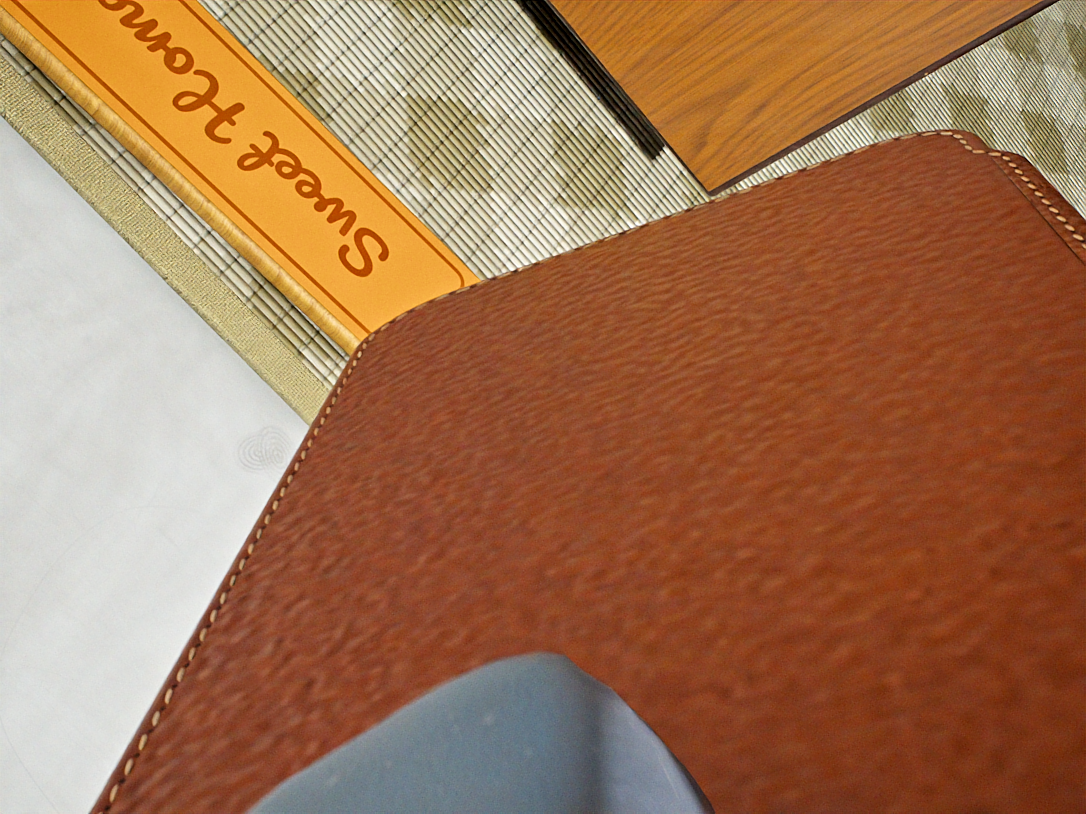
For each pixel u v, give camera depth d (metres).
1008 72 0.817
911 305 0.117
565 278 0.162
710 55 0.526
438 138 0.542
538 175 0.568
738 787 0.070
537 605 0.095
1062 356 0.099
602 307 0.148
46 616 0.411
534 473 0.115
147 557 0.434
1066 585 0.075
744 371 0.118
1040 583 0.076
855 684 0.074
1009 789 0.063
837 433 0.101
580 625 0.090
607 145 0.597
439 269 0.510
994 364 0.101
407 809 0.050
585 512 0.105
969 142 0.152
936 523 0.085
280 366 0.471
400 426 0.138
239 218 0.465
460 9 0.567
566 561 0.099
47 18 0.443
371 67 0.531
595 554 0.098
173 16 0.471
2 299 0.428
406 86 0.539
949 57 0.484
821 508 0.092
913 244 0.130
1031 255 0.117
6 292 0.429
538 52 0.587
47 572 0.414
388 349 0.164
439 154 0.540
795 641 0.080
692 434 0.110
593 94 0.601
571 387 0.130
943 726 0.068
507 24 0.581
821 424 0.103
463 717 0.054
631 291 0.149
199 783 0.090
